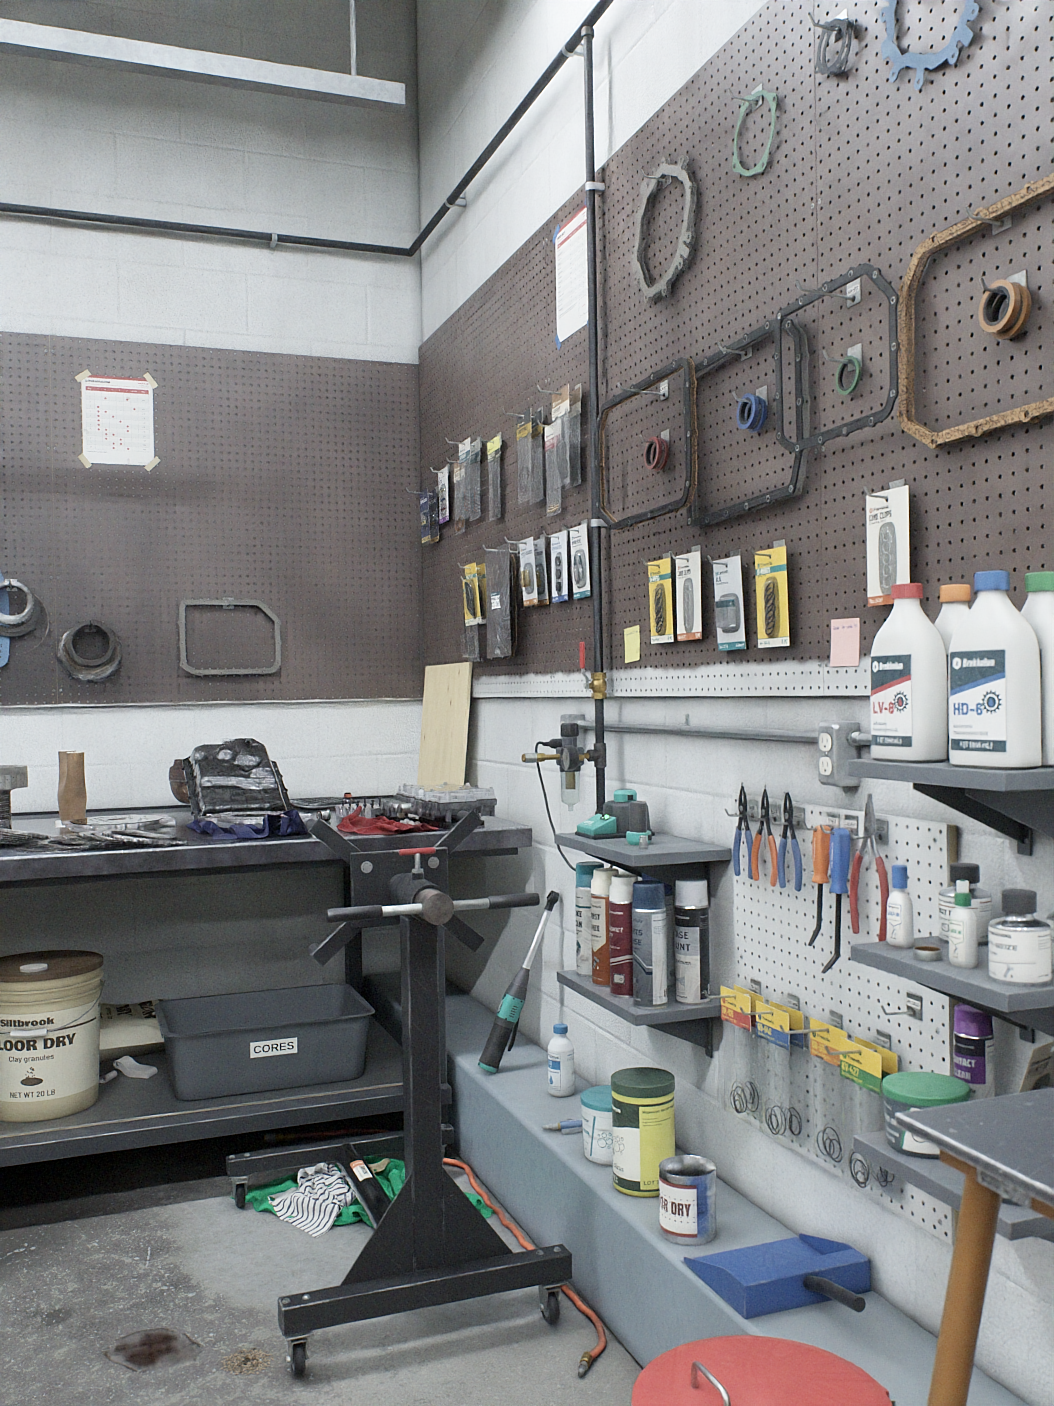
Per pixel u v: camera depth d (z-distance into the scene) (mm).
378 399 4274
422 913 2239
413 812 3372
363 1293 2261
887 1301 1965
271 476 4146
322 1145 3033
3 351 3852
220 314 4104
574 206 3001
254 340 4144
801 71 2082
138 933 4023
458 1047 3387
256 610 4131
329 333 4233
